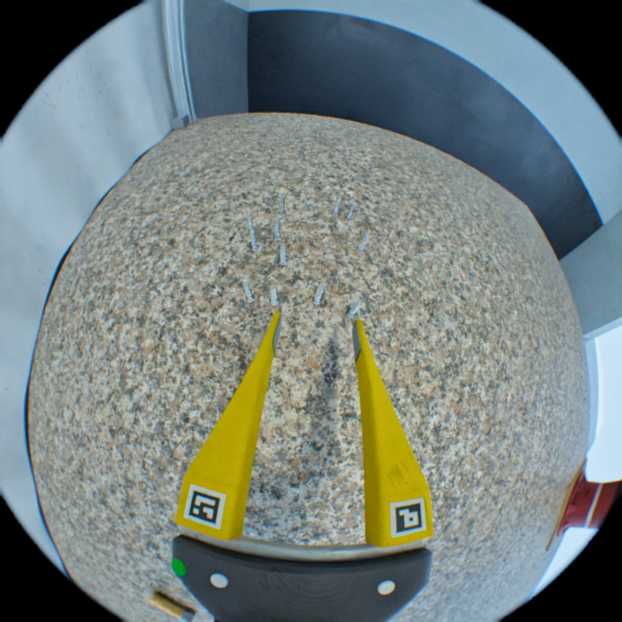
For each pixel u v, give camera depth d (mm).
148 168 250
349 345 173
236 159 261
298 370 161
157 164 255
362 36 402
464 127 847
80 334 138
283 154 275
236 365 156
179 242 192
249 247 197
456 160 418
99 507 72
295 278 190
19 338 81
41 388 98
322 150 293
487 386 171
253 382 93
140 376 139
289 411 148
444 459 141
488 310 209
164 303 166
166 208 210
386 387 163
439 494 126
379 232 225
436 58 412
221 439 69
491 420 157
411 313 191
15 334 73
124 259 177
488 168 1093
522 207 431
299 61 625
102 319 150
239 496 55
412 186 284
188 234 197
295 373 160
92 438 104
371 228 226
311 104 956
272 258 195
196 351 155
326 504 122
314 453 138
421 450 144
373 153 315
